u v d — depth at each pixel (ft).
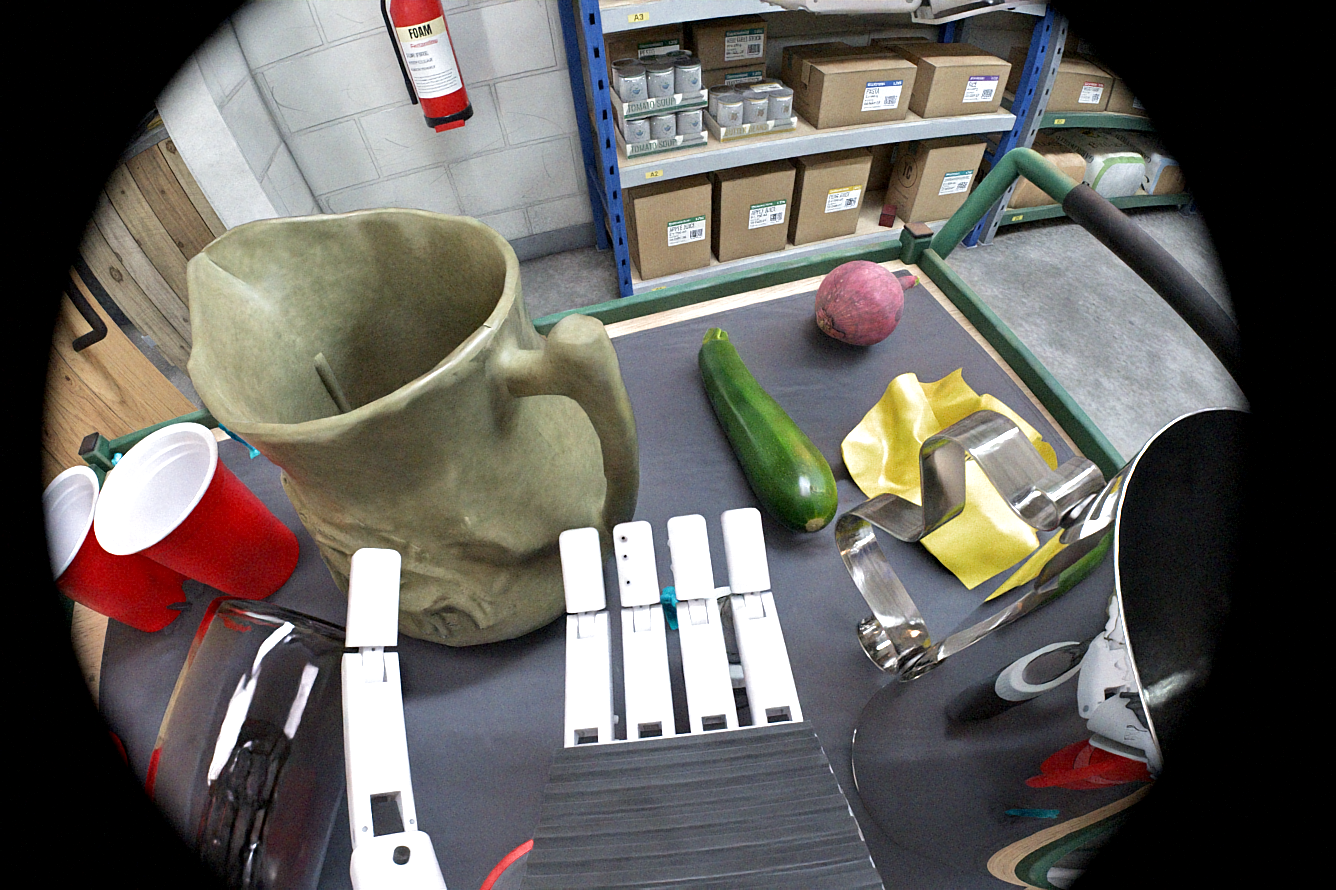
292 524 1.297
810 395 1.411
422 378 0.595
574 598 0.607
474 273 0.879
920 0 0.706
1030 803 0.368
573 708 0.541
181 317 5.467
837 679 0.996
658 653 0.572
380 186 5.677
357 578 0.491
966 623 0.576
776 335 1.554
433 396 0.610
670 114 4.539
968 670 0.493
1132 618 0.600
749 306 1.637
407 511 0.731
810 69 4.675
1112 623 0.285
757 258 5.882
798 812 0.361
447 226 0.827
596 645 0.585
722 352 1.358
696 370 1.497
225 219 4.457
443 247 0.864
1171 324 5.473
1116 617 0.282
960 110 4.999
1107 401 4.895
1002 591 0.503
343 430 0.576
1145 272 1.164
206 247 0.751
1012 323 5.612
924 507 0.609
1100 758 0.283
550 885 0.323
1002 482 0.491
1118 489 0.332
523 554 0.832
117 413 2.183
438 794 0.927
